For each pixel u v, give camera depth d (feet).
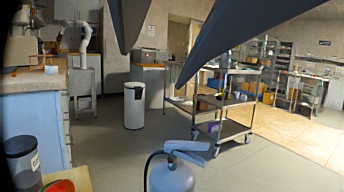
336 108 16.381
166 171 2.247
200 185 5.089
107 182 4.767
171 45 34.521
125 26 0.217
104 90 12.173
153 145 7.012
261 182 5.391
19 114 2.106
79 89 11.269
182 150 2.278
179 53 36.122
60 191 0.930
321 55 18.548
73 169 1.468
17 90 2.015
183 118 10.236
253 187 5.152
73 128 7.584
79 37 11.701
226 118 8.828
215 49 0.178
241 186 5.170
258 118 11.541
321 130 10.279
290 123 11.117
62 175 1.369
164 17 16.113
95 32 11.492
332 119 12.844
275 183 5.364
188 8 17.530
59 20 10.677
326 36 17.868
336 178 5.580
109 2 0.187
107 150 6.306
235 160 6.521
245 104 6.864
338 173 5.861
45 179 1.279
